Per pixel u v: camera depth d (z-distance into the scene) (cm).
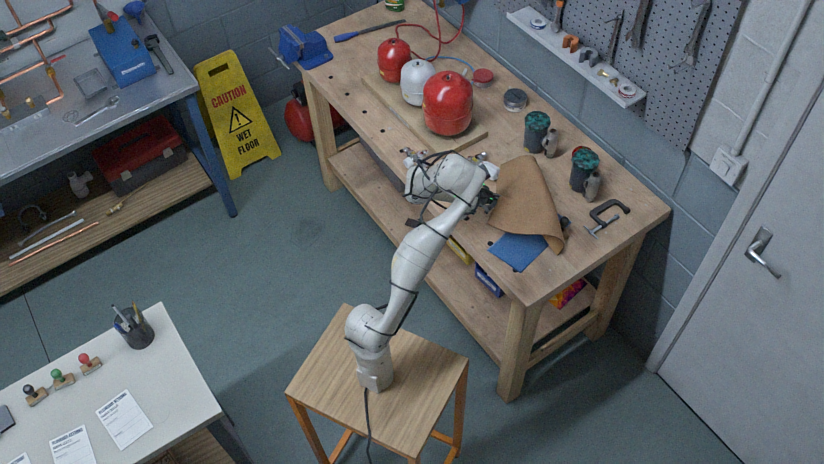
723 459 255.1
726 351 230.3
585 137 236.2
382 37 271.0
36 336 294.0
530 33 216.1
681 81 184.5
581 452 259.3
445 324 294.2
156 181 325.0
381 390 186.5
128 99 257.4
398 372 189.6
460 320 275.3
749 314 211.0
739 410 239.8
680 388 267.3
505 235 212.0
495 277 206.0
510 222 208.2
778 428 224.9
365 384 185.0
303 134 336.3
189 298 304.5
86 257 319.1
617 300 264.9
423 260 160.0
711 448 257.9
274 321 296.8
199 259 316.9
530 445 261.7
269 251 318.7
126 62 254.4
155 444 173.0
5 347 290.8
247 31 333.4
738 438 248.6
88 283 310.2
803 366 200.3
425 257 159.9
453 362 191.0
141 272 313.3
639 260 249.3
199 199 338.3
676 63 182.7
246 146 339.7
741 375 229.3
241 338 292.1
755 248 190.2
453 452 247.8
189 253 319.1
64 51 277.4
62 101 258.5
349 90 252.9
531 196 208.8
